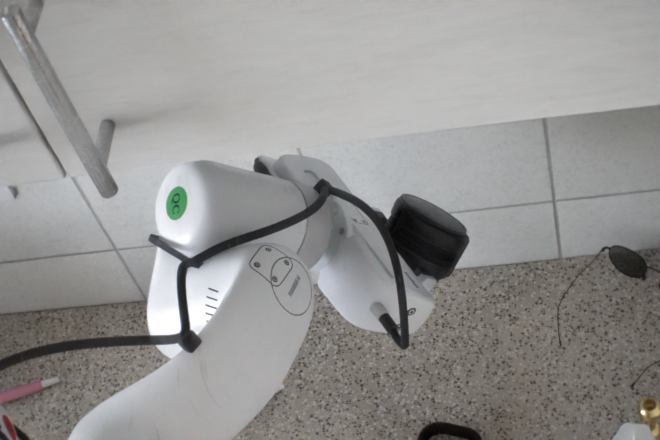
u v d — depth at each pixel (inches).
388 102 27.06
